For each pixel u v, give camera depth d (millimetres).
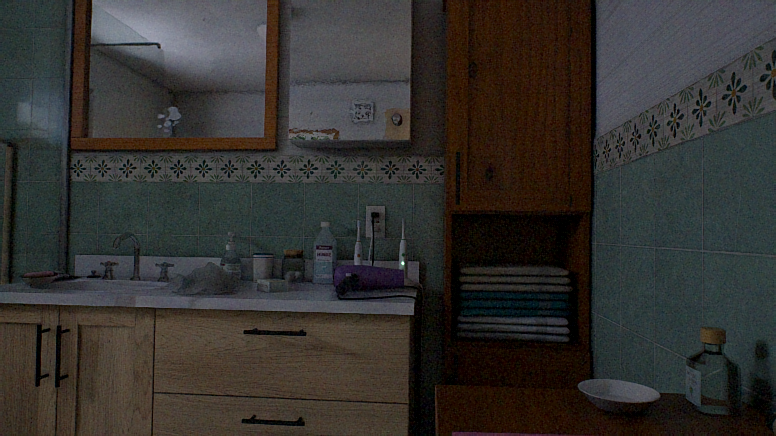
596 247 1496
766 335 730
